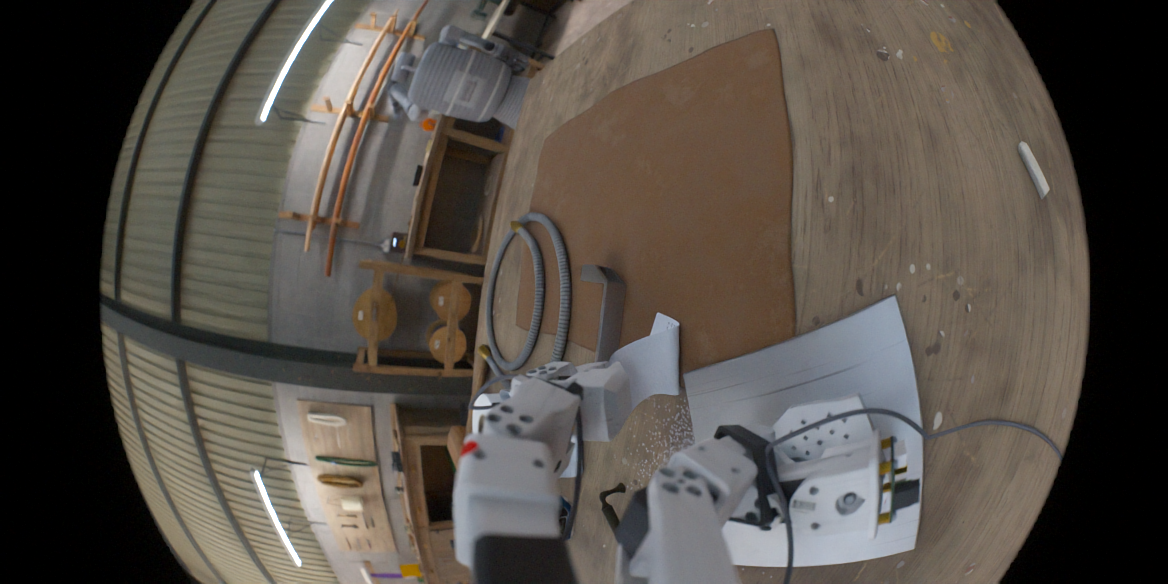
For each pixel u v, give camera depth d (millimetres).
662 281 300
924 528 69
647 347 275
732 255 241
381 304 2205
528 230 554
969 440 66
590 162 420
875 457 78
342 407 2352
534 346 491
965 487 54
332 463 2177
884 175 140
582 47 505
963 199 86
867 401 135
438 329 2542
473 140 2407
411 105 1606
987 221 70
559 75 565
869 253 152
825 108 172
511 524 71
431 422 2677
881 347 133
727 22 243
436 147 2233
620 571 93
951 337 96
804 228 194
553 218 486
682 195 289
